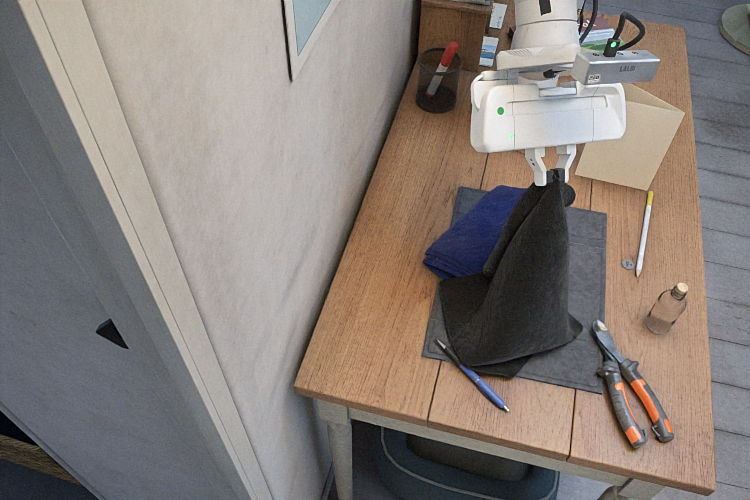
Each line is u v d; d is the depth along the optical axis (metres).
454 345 0.907
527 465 1.497
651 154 1.062
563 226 0.784
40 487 1.511
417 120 1.234
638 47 1.397
